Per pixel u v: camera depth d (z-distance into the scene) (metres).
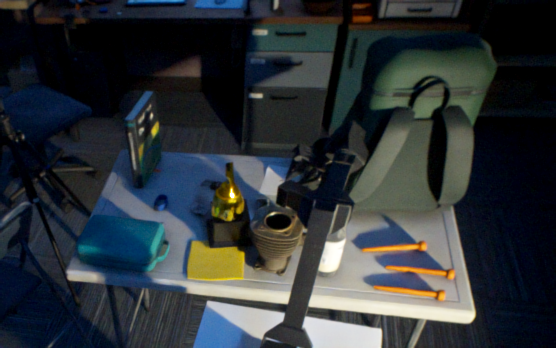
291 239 1.193
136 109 1.456
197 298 2.255
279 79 2.570
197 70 3.320
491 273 2.203
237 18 2.364
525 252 2.263
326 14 2.302
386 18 2.495
